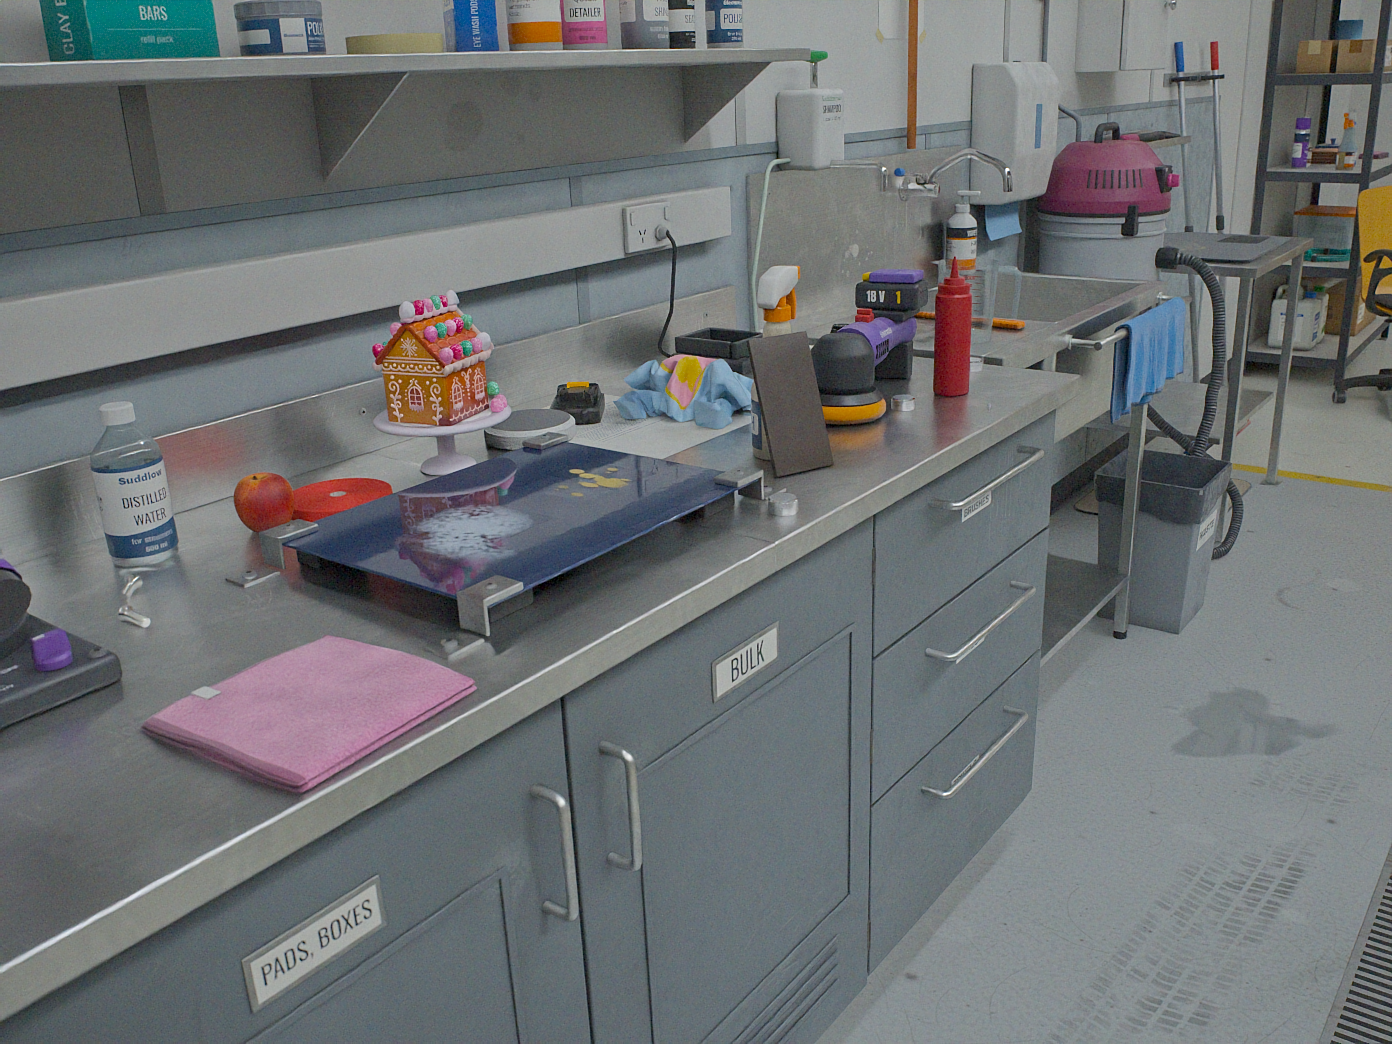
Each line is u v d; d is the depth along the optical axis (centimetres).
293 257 154.2
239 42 139.3
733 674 137.4
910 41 270.0
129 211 140.7
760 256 241.6
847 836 168.9
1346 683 284.7
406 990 104.9
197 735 95.7
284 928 93.0
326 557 126.0
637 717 124.8
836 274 265.7
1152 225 323.4
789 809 154.1
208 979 88.2
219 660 111.0
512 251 184.0
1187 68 435.8
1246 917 208.3
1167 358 267.7
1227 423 359.4
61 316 132.2
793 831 156.0
